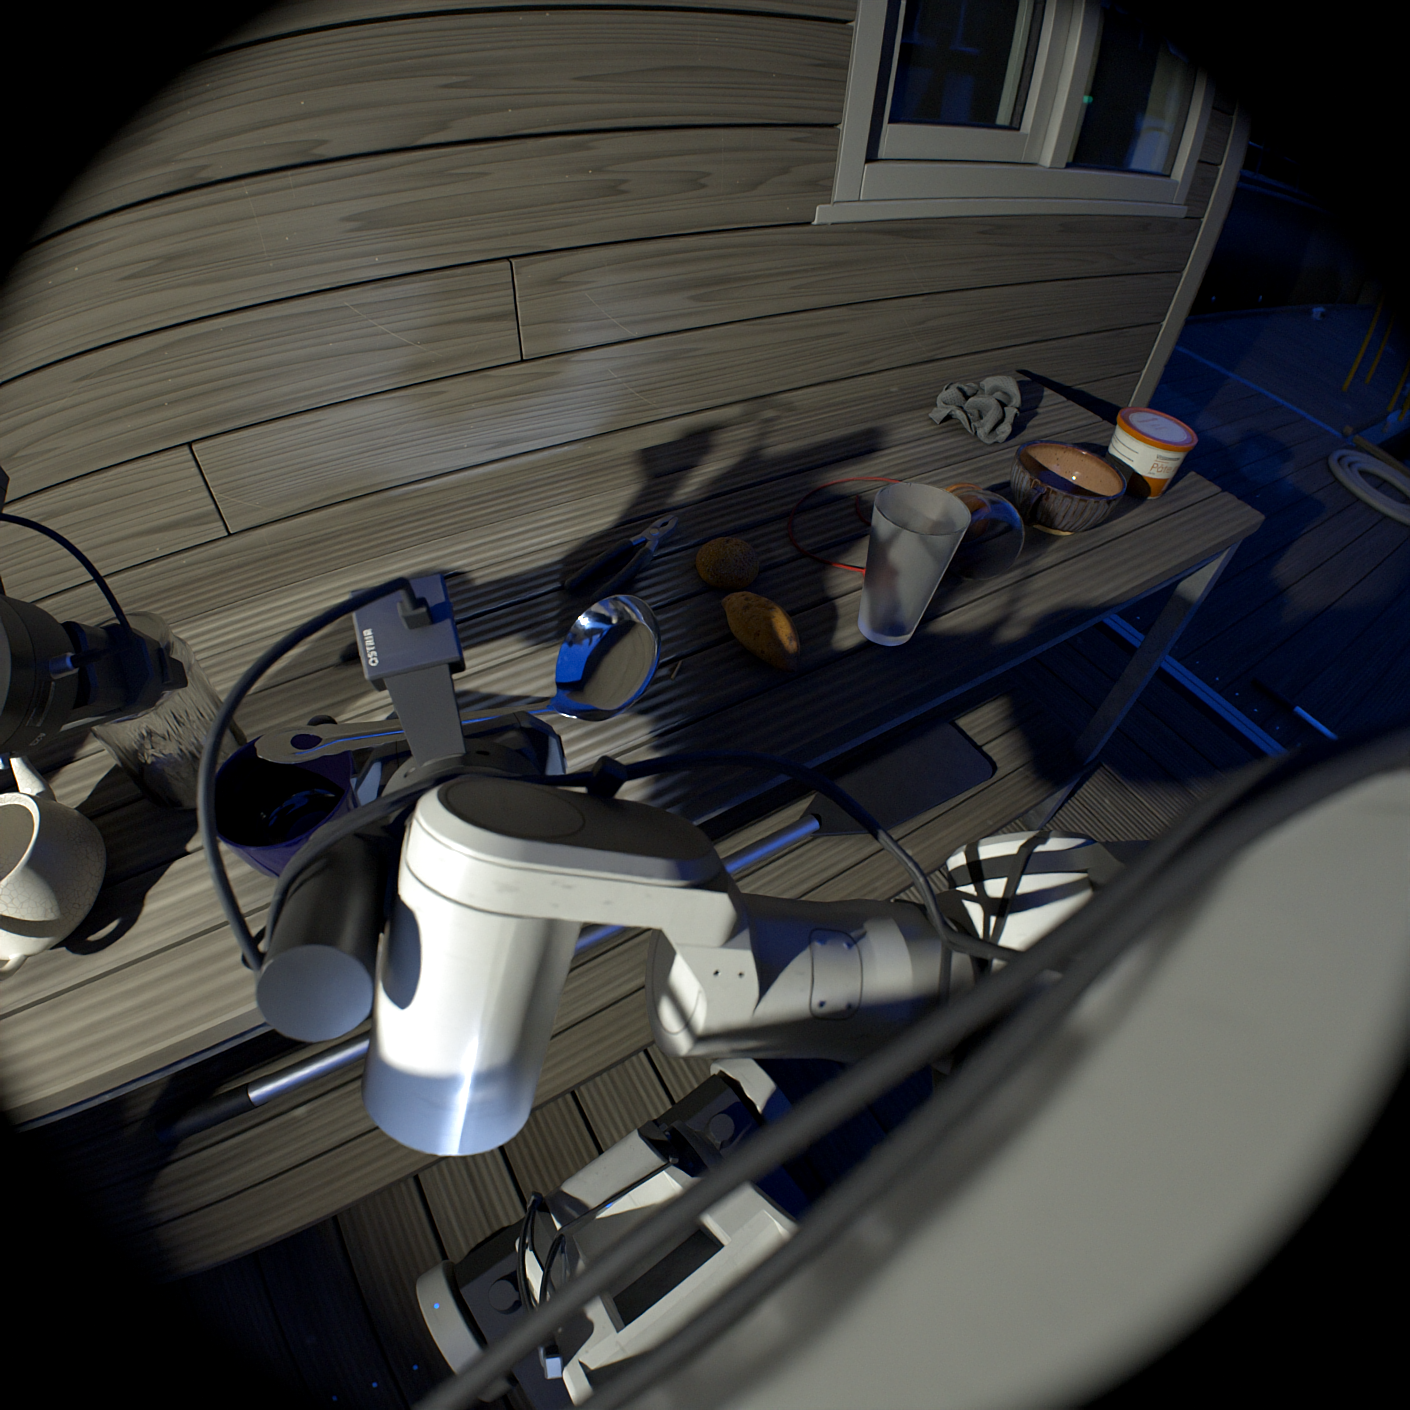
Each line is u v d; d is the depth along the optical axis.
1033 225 1.141
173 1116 0.852
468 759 0.317
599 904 0.222
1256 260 5.116
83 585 0.748
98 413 0.645
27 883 0.424
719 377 1.035
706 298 0.937
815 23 0.746
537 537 0.830
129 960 0.470
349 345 0.745
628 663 0.654
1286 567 2.377
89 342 0.600
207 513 0.777
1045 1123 0.054
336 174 0.628
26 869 0.425
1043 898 0.300
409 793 0.263
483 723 0.420
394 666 0.297
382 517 0.904
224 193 0.585
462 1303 0.837
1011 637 0.743
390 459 0.859
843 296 1.049
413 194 0.678
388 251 0.703
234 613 0.722
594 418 0.973
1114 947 0.072
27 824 0.503
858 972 0.275
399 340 0.771
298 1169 0.857
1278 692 1.880
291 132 0.581
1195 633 2.085
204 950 0.478
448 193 0.695
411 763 0.331
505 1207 1.054
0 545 0.660
